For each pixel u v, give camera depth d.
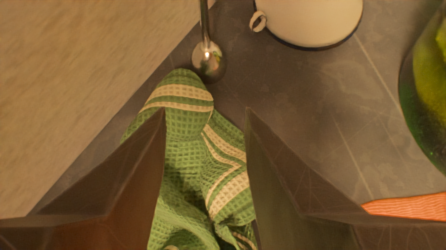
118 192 0.079
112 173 0.086
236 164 0.297
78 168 0.333
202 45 0.346
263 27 0.387
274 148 0.099
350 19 0.378
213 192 0.288
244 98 0.359
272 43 0.387
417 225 0.054
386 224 0.054
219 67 0.354
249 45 0.387
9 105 0.248
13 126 0.260
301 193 0.081
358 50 0.379
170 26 0.371
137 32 0.329
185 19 0.389
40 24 0.237
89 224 0.064
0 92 0.237
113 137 0.345
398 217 0.065
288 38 0.378
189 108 0.298
